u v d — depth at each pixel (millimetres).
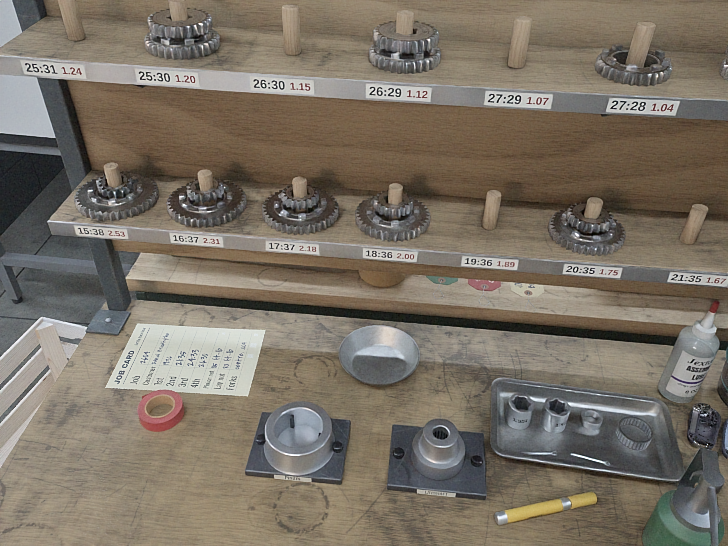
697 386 981
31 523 835
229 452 919
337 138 906
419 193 947
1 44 1819
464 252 841
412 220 862
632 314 1166
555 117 855
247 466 888
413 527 838
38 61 735
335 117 887
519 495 876
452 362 1059
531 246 853
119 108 913
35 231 2833
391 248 845
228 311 1143
